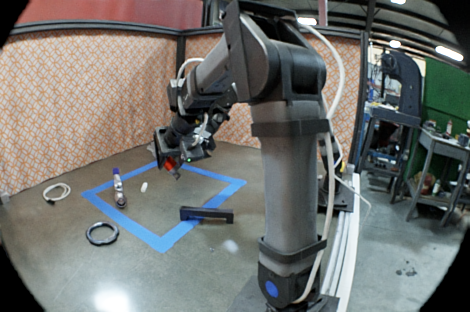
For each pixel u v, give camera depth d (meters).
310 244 0.235
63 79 0.719
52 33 0.592
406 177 2.074
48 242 0.411
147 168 0.936
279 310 0.244
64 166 0.806
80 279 0.341
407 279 1.011
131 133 1.139
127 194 0.722
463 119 1.536
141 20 1.111
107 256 0.436
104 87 0.923
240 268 0.457
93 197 0.670
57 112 0.731
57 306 0.242
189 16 1.456
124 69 1.006
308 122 0.213
